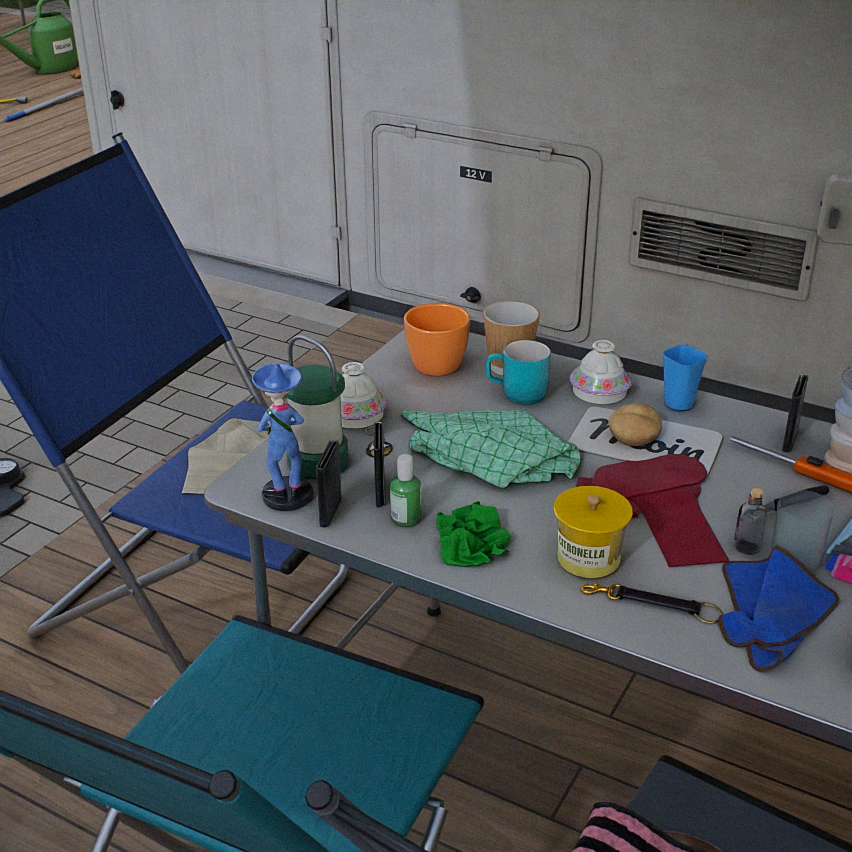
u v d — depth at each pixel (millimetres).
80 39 4130
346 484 1836
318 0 3576
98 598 2344
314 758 1697
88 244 2300
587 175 3403
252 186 4054
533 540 1712
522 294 3708
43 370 2158
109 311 2310
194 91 3983
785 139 3083
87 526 2905
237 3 3728
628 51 3181
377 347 3704
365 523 1749
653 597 1589
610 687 2427
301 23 3645
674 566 1660
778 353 3379
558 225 3529
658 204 3336
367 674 1843
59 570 2758
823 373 3340
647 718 2353
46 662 2494
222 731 1742
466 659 2499
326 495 1714
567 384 2102
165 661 2496
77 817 2148
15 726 1197
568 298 3631
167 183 4246
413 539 1715
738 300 3364
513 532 1729
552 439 1922
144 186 2446
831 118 3000
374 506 1786
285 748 1713
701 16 3041
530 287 3681
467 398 2061
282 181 3978
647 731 2324
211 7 3785
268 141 3927
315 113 3778
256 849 1337
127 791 1350
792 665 1490
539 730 2327
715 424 1985
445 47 3447
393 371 2144
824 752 2276
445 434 1860
